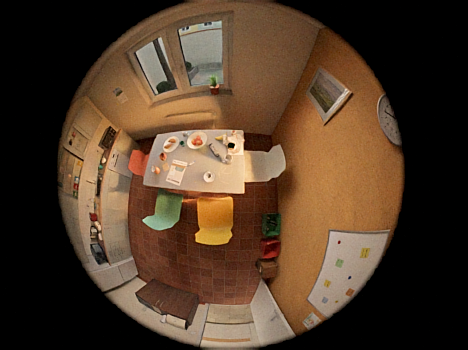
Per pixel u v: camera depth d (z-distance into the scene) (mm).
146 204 1651
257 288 1141
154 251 1348
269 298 657
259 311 548
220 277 1271
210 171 1089
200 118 1566
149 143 2089
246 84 1018
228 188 1055
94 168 777
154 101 1216
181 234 1527
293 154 1232
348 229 293
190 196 1740
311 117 770
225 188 1054
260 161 1461
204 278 1246
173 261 1327
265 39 355
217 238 962
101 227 582
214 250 1462
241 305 945
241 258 1417
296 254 820
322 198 668
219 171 1103
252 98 1239
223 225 1197
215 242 874
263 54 558
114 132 1113
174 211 1231
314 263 485
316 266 439
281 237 1305
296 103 985
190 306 614
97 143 788
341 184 460
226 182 1073
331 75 264
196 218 1630
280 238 1327
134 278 764
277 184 1738
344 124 370
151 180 1063
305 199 931
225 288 1169
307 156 931
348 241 243
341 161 463
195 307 686
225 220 1218
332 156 563
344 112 331
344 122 365
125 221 1398
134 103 979
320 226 613
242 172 1106
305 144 953
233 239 1532
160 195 1275
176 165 1118
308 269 514
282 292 651
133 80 570
